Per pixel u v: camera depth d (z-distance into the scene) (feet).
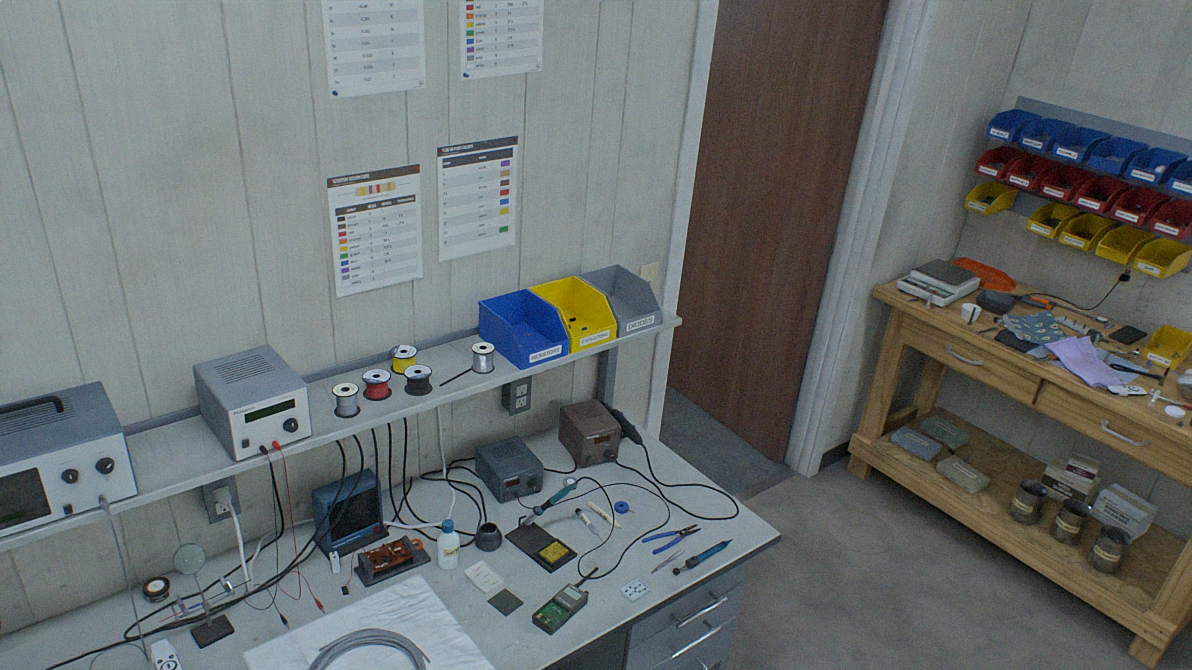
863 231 10.469
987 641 9.923
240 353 5.874
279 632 6.127
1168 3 9.342
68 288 5.234
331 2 5.427
